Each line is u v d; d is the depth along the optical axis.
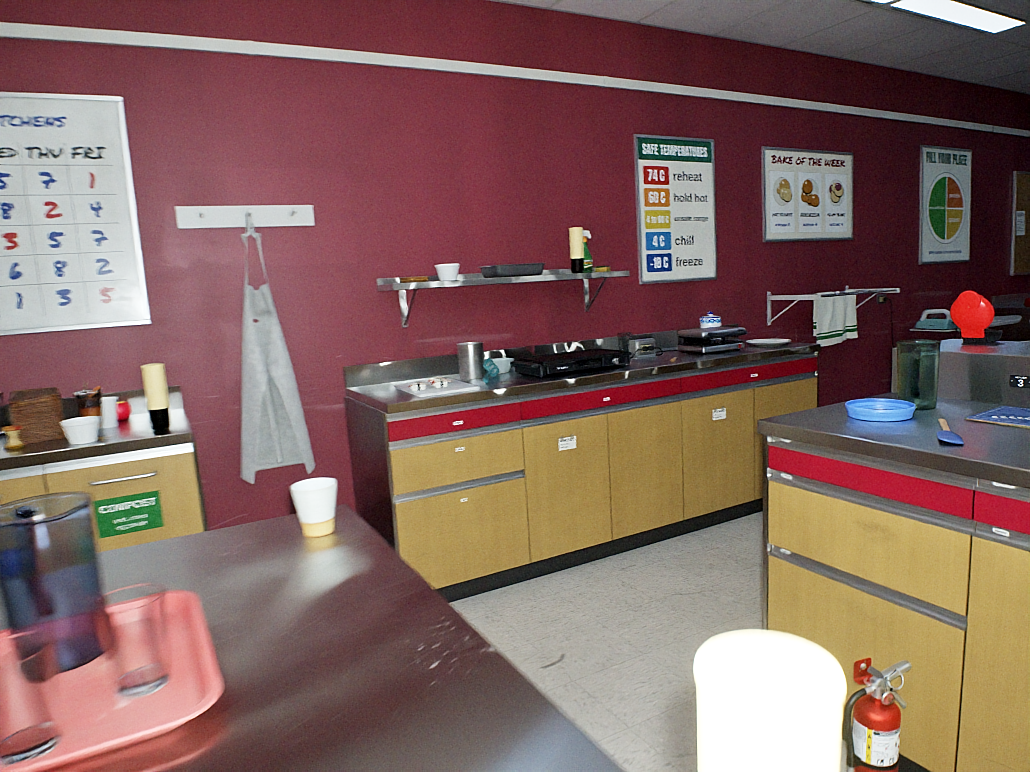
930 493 1.560
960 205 5.415
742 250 4.329
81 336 2.685
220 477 2.993
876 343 5.083
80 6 2.559
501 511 2.977
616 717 2.107
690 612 2.743
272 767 0.622
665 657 2.428
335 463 3.232
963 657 1.534
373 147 3.159
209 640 0.868
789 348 3.704
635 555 3.350
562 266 3.710
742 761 0.315
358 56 3.056
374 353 3.266
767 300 4.475
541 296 3.668
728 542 3.434
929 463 1.531
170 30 2.715
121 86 2.656
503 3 3.387
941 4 3.681
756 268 4.404
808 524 1.881
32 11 2.488
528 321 3.646
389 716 0.691
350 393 3.133
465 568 2.922
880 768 1.559
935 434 1.673
